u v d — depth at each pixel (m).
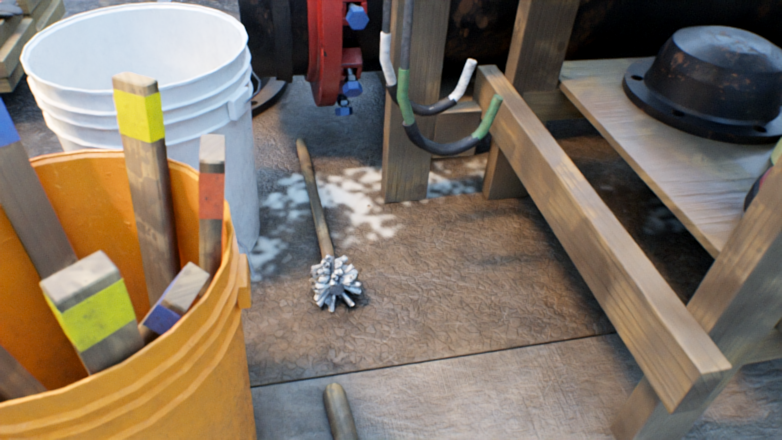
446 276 0.961
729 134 0.831
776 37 1.232
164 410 0.442
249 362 0.812
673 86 0.882
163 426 0.457
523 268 0.984
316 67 1.057
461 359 0.832
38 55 0.767
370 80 1.499
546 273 0.977
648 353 0.600
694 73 0.851
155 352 0.402
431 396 0.783
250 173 0.901
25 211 0.544
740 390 0.811
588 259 0.702
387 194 1.089
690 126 0.849
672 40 0.901
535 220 1.085
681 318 0.573
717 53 0.841
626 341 0.638
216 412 0.524
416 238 1.031
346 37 1.011
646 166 0.782
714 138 0.842
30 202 0.545
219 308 0.457
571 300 0.931
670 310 0.580
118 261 0.658
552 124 1.366
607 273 0.663
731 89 0.829
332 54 0.955
